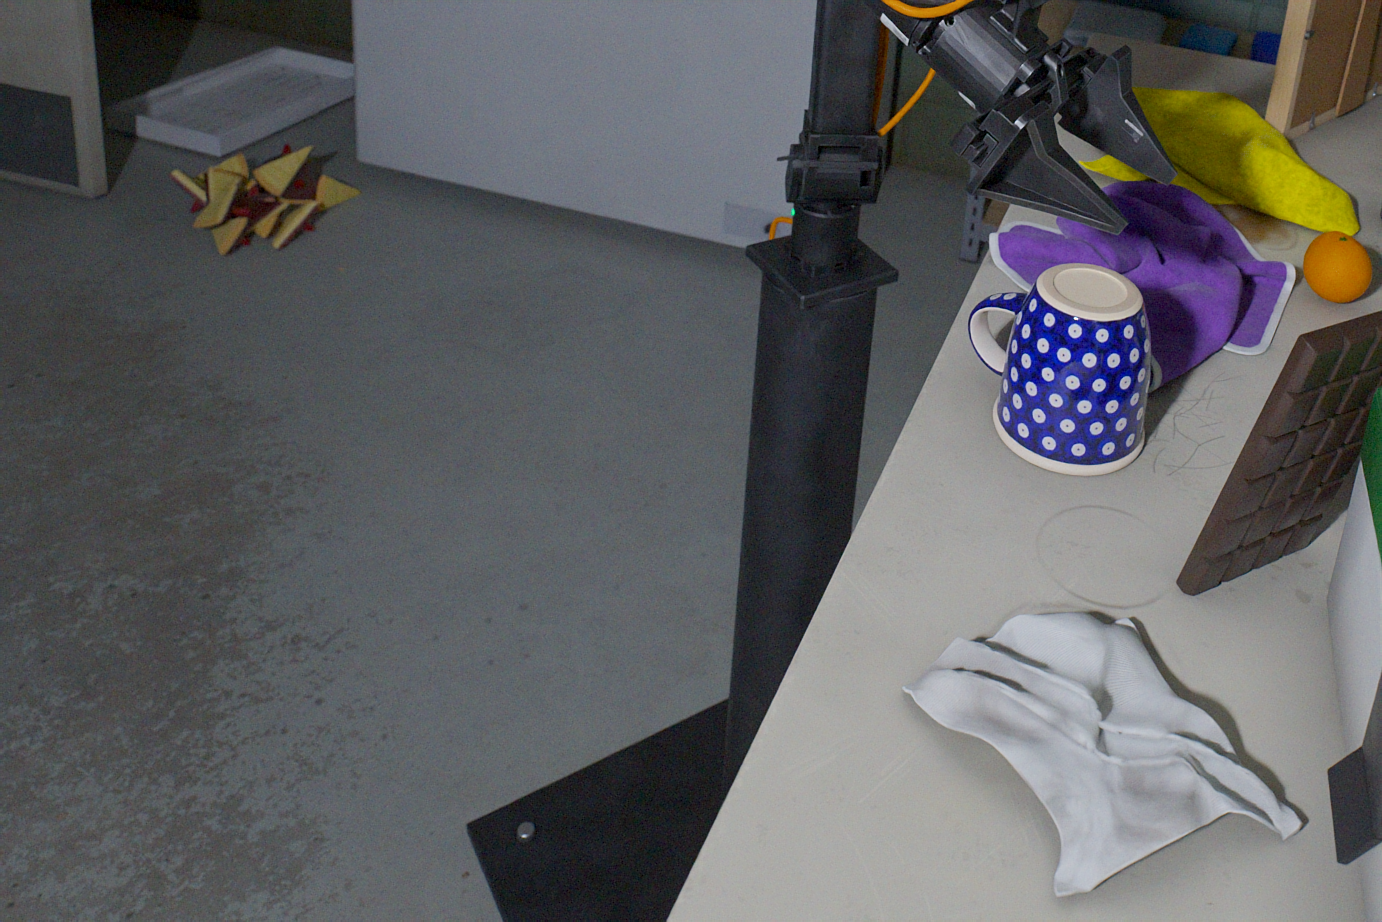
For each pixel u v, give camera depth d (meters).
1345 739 0.550
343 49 3.522
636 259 2.627
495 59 2.657
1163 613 0.620
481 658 1.635
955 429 0.739
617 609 1.737
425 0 2.659
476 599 1.727
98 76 3.182
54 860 1.324
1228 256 0.983
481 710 1.562
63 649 1.575
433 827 1.412
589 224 2.745
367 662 1.610
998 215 2.789
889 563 0.631
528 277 2.514
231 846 1.364
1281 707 0.573
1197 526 0.683
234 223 2.483
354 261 2.500
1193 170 1.097
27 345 2.136
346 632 1.650
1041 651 0.567
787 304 1.111
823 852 0.482
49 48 2.511
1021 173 0.686
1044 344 0.704
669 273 2.588
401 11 2.681
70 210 2.562
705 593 1.782
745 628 1.229
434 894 1.341
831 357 1.125
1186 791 0.504
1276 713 0.570
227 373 2.126
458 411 2.099
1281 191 1.059
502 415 2.102
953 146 0.657
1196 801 0.498
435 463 1.974
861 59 1.054
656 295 2.504
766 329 1.136
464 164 2.747
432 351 2.248
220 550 1.758
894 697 0.554
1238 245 0.999
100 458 1.902
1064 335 0.699
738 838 0.484
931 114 3.146
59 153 2.577
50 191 2.624
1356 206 1.108
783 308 1.115
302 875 1.343
